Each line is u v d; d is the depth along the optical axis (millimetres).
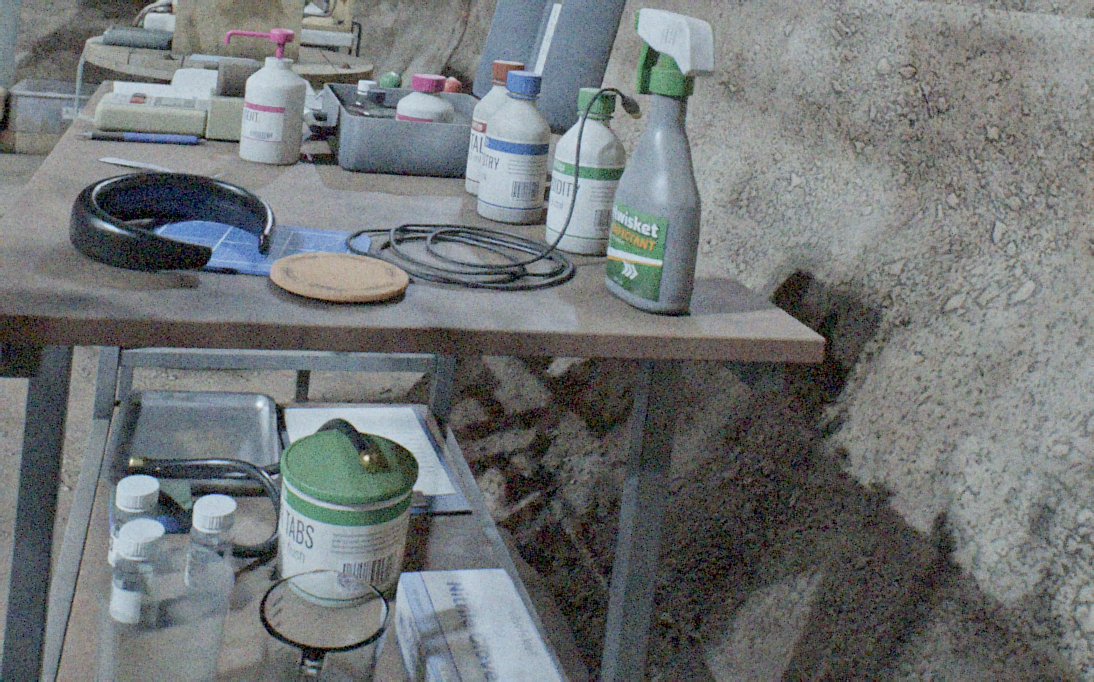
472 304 774
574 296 819
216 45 2604
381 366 1715
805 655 1291
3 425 2091
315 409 1681
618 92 963
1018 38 1469
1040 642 1074
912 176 1681
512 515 1927
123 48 2588
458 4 4445
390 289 760
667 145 807
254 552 1253
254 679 1065
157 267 763
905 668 1177
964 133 1555
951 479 1264
